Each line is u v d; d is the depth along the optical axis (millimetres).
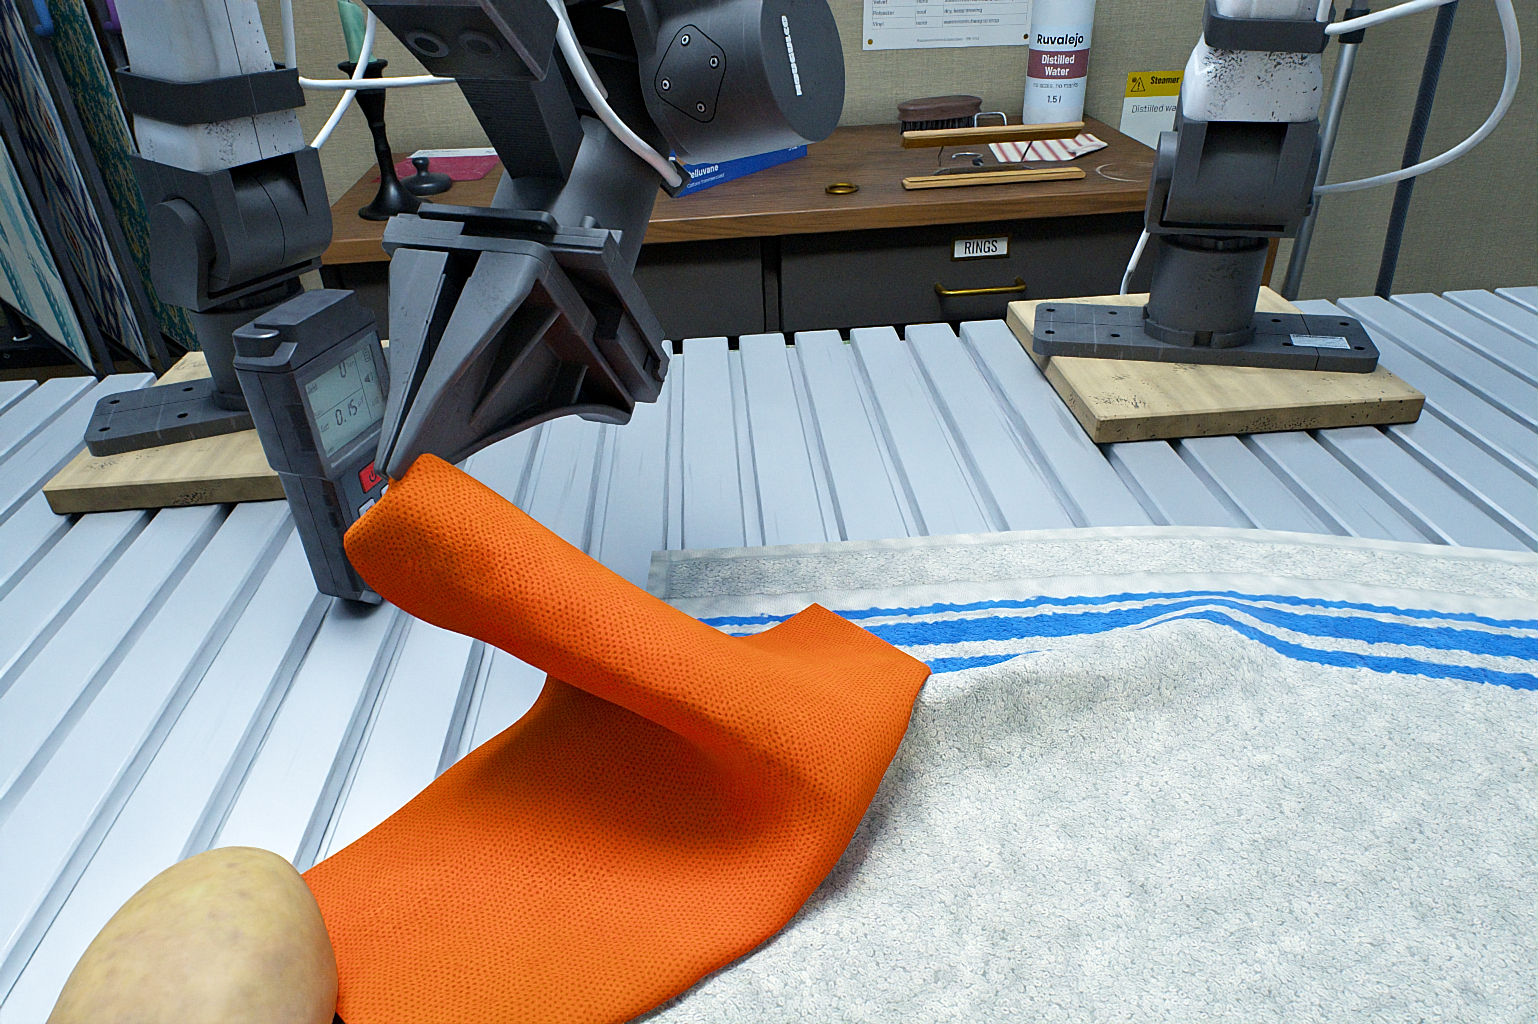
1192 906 313
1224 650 395
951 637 428
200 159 501
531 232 335
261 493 553
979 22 1634
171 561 508
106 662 446
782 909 309
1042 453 573
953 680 358
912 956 302
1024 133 1318
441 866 330
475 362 330
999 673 362
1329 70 1730
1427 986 288
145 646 450
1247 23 499
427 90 1606
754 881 315
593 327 365
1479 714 378
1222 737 373
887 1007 288
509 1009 280
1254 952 299
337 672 430
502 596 307
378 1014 282
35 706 419
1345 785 352
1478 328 698
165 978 245
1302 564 463
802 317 1367
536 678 422
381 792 371
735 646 333
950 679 358
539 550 315
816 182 1375
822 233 1310
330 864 342
